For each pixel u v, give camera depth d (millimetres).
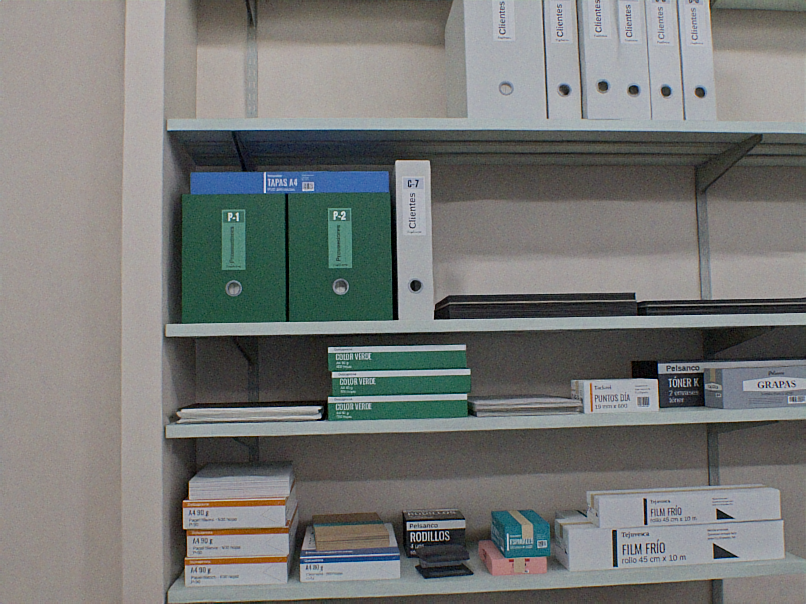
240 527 1586
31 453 1883
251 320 1620
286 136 1709
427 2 2041
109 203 1942
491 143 1776
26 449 1883
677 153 1915
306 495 1923
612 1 1706
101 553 1877
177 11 1750
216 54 1990
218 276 1622
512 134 1729
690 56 1739
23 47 1956
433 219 1998
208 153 1833
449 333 1755
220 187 1644
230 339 1939
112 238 1936
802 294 2055
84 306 1919
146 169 1597
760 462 2012
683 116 1739
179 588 1565
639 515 1653
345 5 2024
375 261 1642
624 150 1881
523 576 1610
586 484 1975
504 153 1882
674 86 1730
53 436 1890
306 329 1606
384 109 2010
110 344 1916
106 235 1936
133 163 1596
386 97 2013
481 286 1994
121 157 1953
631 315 1679
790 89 2097
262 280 1628
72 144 1946
